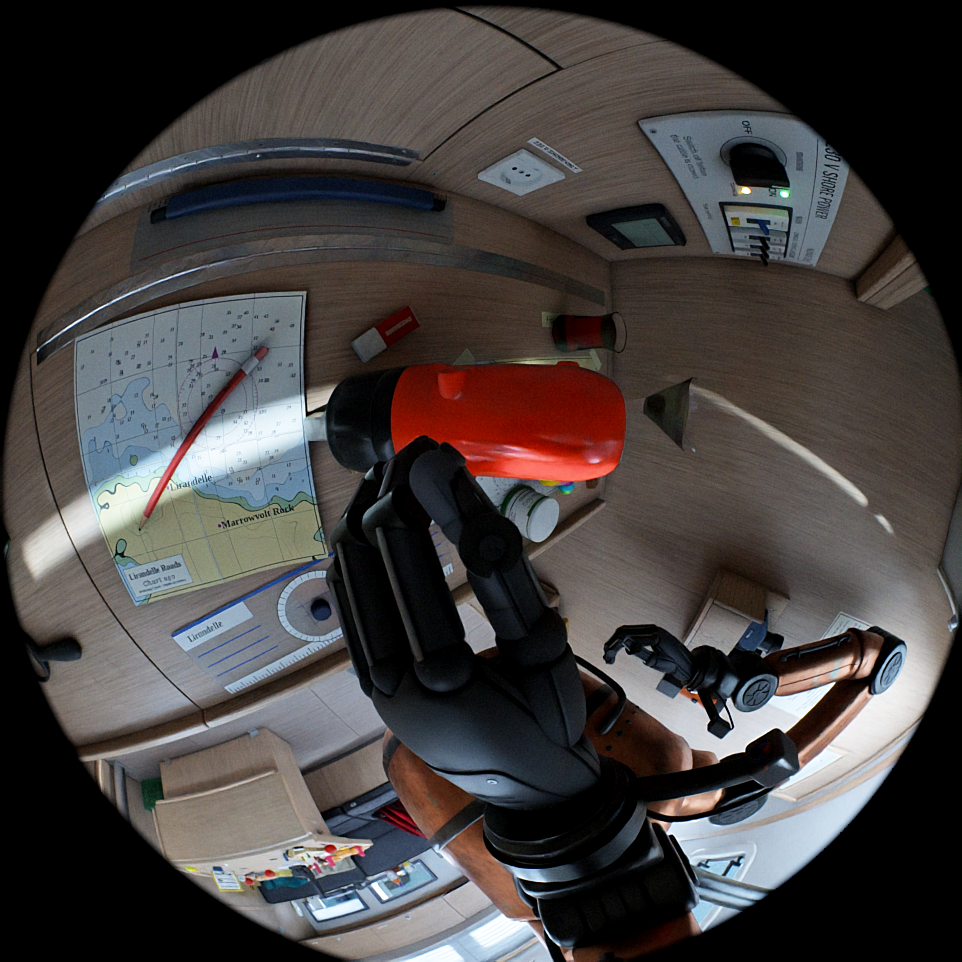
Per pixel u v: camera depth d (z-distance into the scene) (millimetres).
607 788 59
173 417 120
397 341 232
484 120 88
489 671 59
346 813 956
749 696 200
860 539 195
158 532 126
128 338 71
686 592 508
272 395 173
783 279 194
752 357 293
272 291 145
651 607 588
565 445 138
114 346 64
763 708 357
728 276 263
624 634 280
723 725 175
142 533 114
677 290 340
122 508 98
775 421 297
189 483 140
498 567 62
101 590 81
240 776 613
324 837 506
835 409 204
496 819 62
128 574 104
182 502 139
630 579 618
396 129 87
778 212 84
